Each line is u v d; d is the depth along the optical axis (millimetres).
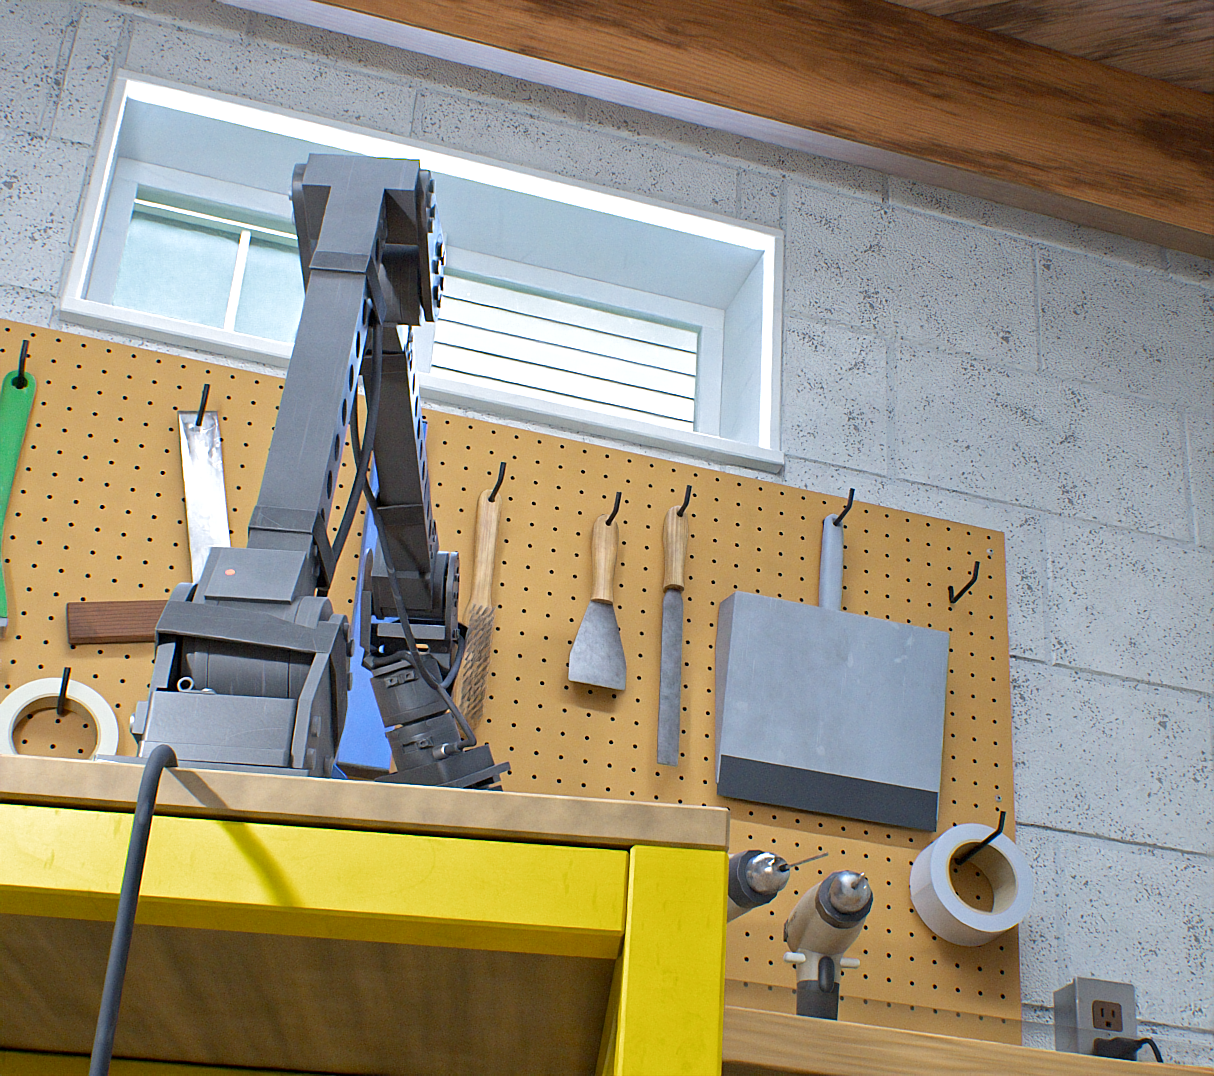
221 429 1995
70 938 824
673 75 2303
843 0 2447
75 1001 920
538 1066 980
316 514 1007
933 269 2417
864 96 2384
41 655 1833
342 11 2201
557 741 1958
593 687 1997
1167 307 2517
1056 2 2458
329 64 2277
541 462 2095
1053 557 2279
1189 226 2462
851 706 2033
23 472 1908
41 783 674
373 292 1139
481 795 680
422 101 2294
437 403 2120
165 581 1904
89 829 669
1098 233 2537
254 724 876
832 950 1762
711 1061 641
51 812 671
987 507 2283
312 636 932
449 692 1642
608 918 664
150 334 2040
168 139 2262
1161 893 2125
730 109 2310
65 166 2100
